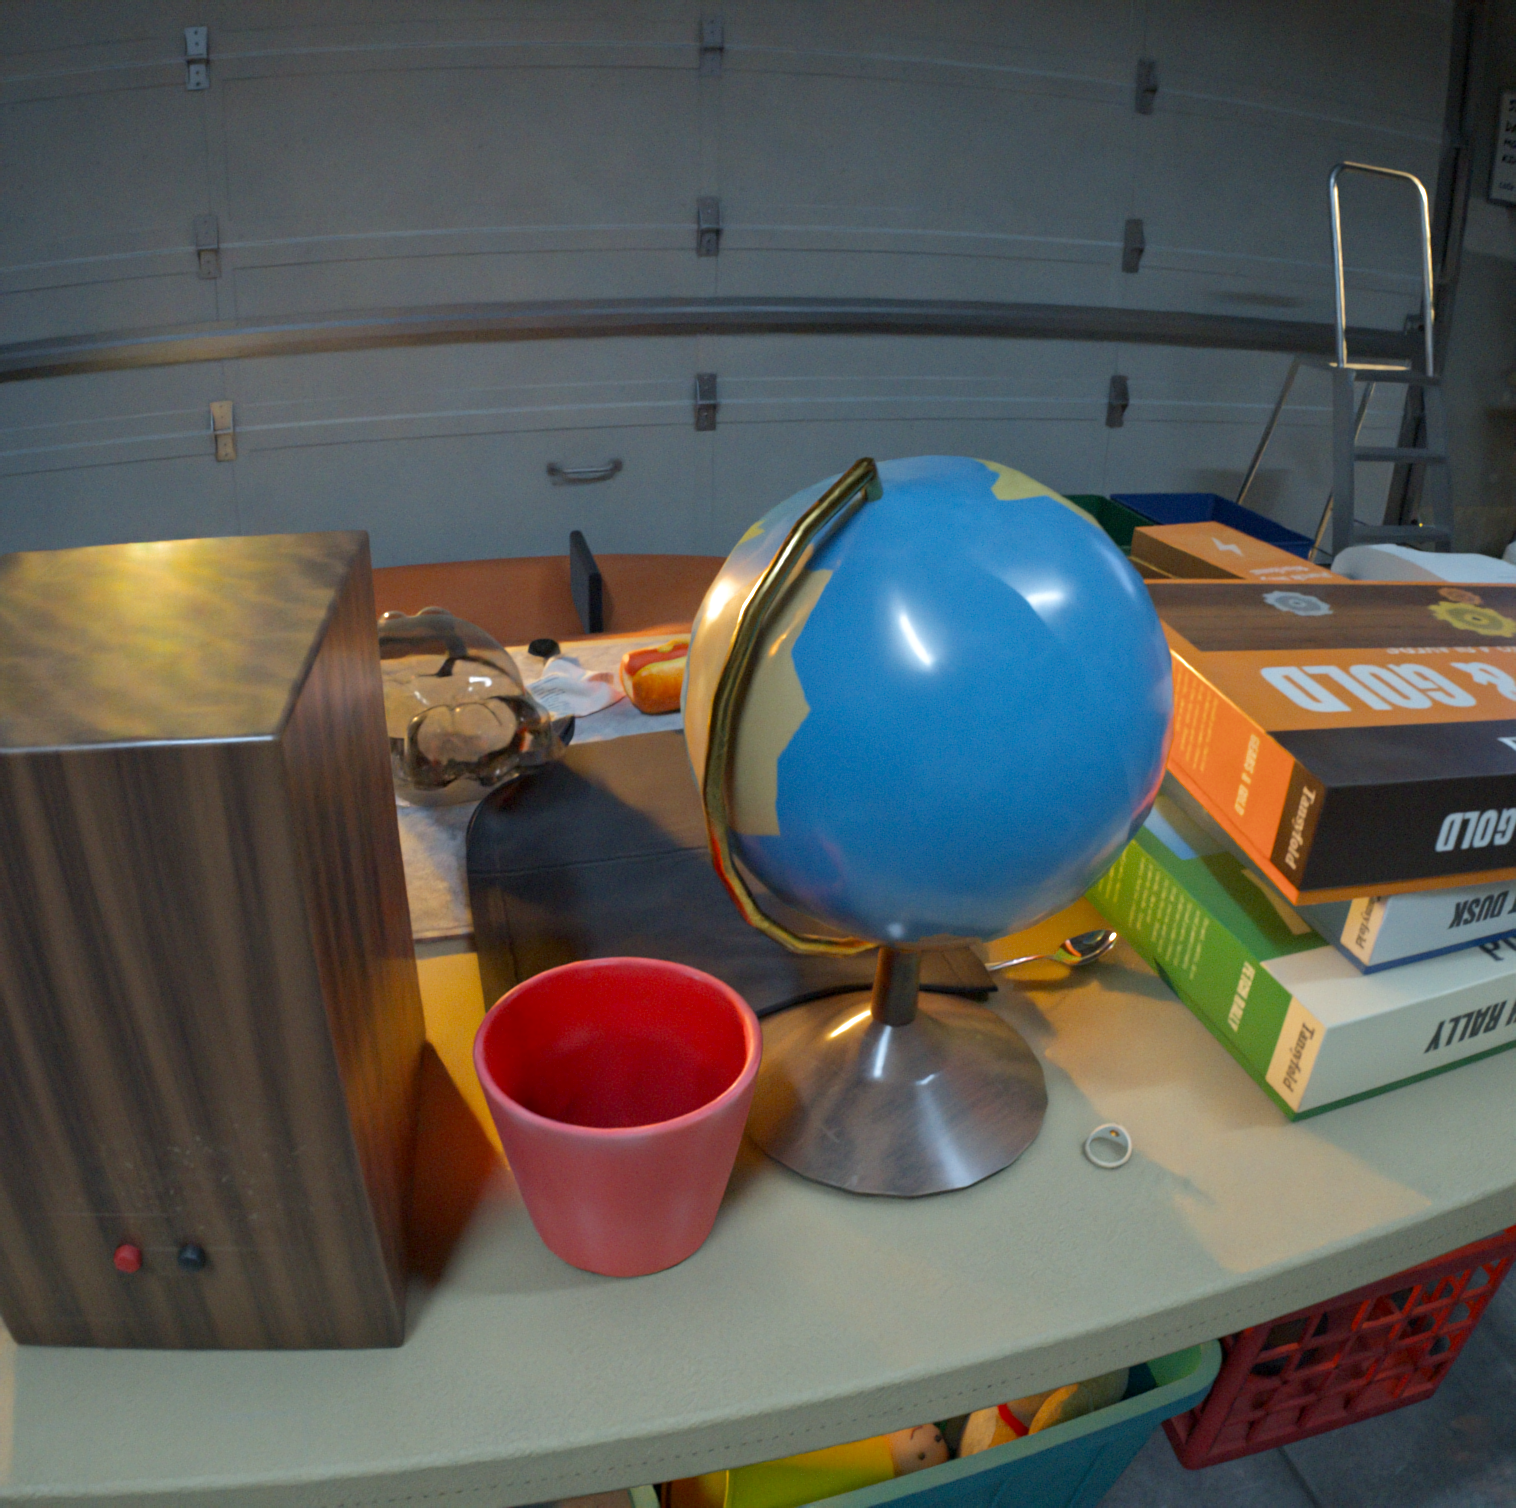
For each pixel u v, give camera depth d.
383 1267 0.407
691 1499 0.966
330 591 0.413
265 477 2.949
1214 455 3.590
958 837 0.400
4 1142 0.360
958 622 0.390
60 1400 0.388
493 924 0.674
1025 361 3.310
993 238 3.127
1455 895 0.537
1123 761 0.408
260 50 2.492
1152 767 0.426
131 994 0.341
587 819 0.781
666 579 2.641
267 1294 0.405
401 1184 0.467
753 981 0.639
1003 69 2.921
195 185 2.595
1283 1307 0.480
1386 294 3.483
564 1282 0.462
